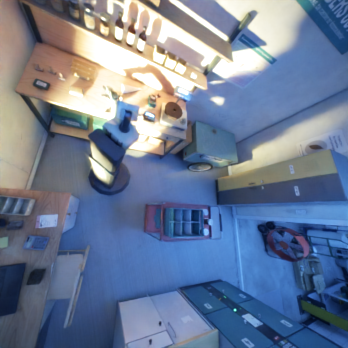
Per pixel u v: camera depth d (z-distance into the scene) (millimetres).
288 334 1394
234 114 2349
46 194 1232
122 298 1874
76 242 1817
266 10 1143
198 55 1489
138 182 2368
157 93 1863
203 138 2279
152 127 1693
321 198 1542
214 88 1875
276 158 2448
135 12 1184
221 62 1548
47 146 1947
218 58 1457
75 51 1465
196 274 2394
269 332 1412
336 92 1862
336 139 1820
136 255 2076
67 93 1370
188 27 1088
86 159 2116
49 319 1513
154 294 2047
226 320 1546
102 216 2016
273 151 2511
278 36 1305
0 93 1114
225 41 1295
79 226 1873
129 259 2024
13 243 1073
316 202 1648
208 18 1203
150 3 949
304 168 1715
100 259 1879
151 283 2067
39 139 1805
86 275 1776
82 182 2017
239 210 2960
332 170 1497
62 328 1573
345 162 1647
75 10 1029
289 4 1105
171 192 2586
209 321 1549
